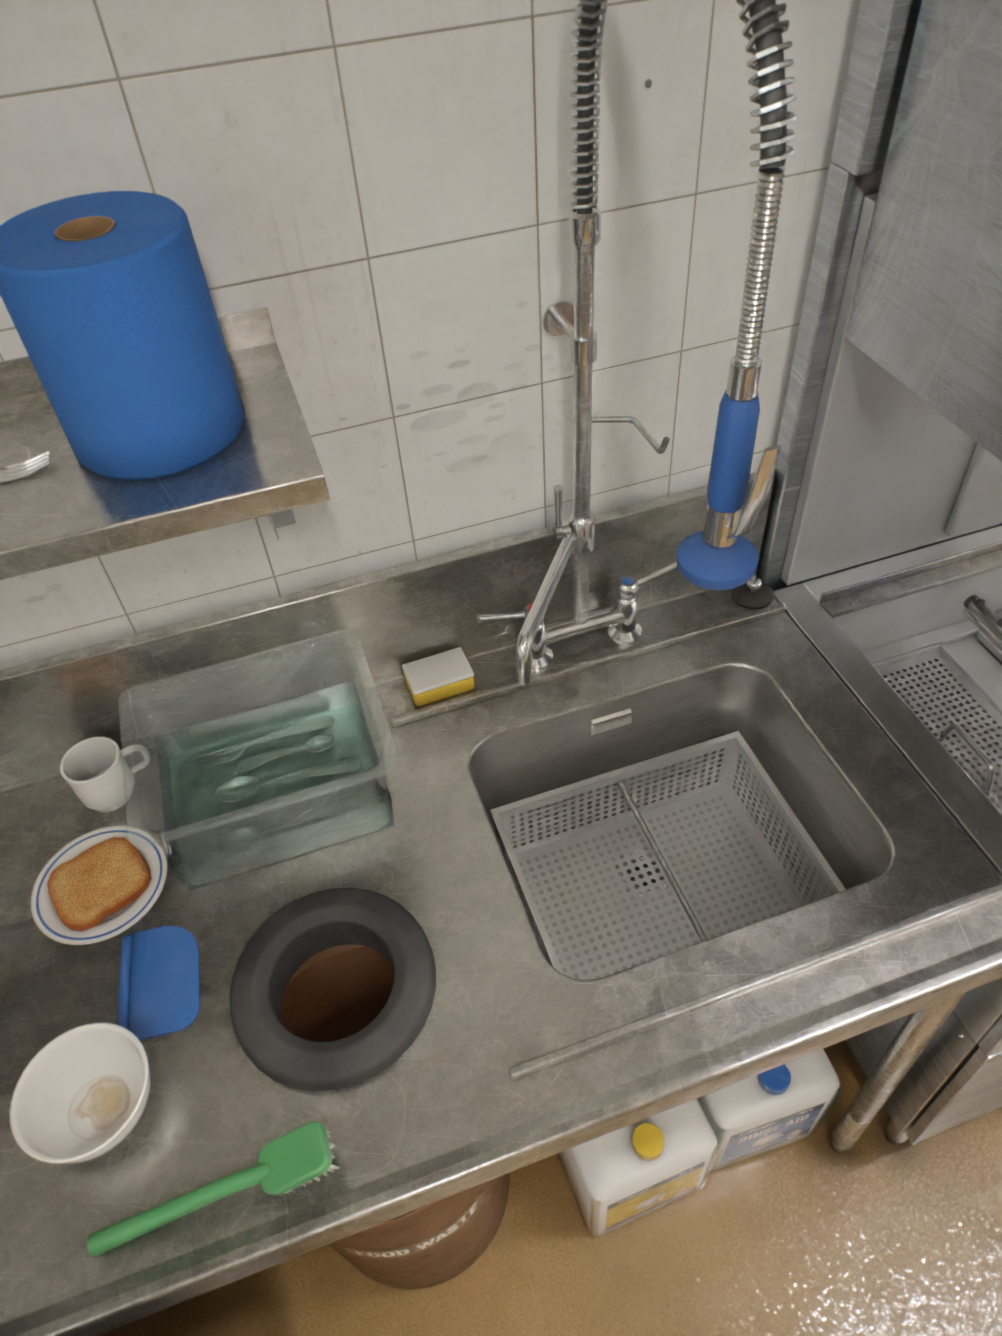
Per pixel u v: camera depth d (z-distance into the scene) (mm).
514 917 1140
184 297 799
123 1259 912
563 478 1327
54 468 900
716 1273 1619
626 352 1216
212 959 1123
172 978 1106
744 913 1406
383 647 1370
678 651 1430
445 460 1240
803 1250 1635
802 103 1064
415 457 1221
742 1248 1642
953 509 1517
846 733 1305
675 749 1518
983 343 980
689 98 1018
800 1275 1610
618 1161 1498
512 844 1476
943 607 1611
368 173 964
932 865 1158
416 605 1334
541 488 1327
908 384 1108
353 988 1528
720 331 1242
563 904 1432
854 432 1328
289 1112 998
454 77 928
